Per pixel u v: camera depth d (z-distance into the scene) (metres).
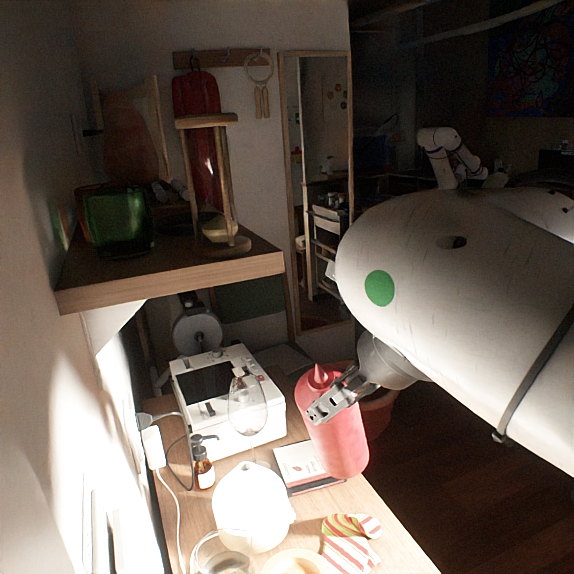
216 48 1.784
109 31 1.614
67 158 0.649
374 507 0.815
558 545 1.524
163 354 1.903
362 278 0.245
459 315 0.204
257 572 0.701
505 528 1.609
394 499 1.811
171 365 1.139
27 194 0.308
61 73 0.754
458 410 2.331
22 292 0.246
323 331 2.445
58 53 0.749
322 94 1.996
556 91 4.157
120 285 0.363
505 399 0.193
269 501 0.718
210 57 1.772
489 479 1.857
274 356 2.077
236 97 1.879
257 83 1.825
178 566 0.717
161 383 1.420
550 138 4.390
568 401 0.172
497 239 0.208
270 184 2.060
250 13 1.786
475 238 0.212
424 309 0.217
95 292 0.357
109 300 0.364
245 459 0.961
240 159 1.971
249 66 1.857
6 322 0.203
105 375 0.594
